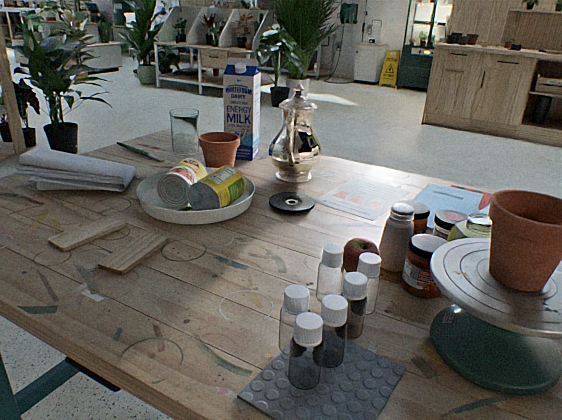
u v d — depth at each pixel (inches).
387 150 157.26
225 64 221.04
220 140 44.05
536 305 18.55
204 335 22.38
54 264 27.58
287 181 42.30
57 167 37.41
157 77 246.28
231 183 34.49
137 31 246.96
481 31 190.16
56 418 51.25
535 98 188.49
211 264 28.48
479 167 144.83
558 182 135.31
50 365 58.68
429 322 24.13
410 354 21.79
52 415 51.59
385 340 22.65
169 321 23.22
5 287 25.14
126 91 235.41
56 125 132.97
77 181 37.54
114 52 292.25
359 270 23.66
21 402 43.81
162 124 175.75
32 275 26.37
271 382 19.55
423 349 22.14
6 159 131.14
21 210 34.24
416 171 138.01
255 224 33.94
